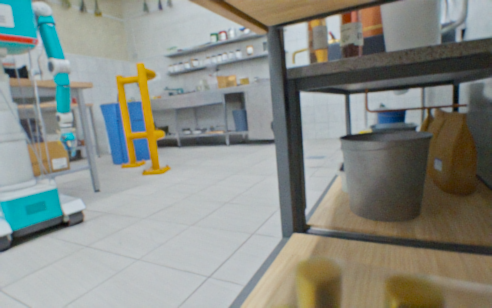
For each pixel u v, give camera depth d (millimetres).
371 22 862
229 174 2384
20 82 1668
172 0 5007
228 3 451
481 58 531
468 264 503
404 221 749
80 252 1152
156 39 5346
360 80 640
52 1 4400
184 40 5052
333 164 2381
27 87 1749
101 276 953
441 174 954
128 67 5765
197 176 2422
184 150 4433
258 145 4165
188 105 4520
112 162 3846
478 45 521
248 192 1798
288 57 4240
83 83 2029
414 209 749
